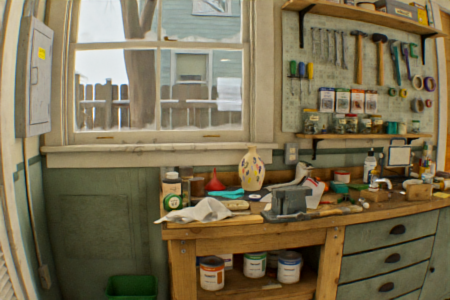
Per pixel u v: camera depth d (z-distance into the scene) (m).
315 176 1.938
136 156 1.727
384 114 1.995
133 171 1.748
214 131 1.849
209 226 1.197
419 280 1.517
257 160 1.687
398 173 1.981
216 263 1.464
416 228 1.456
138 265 1.804
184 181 1.714
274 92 1.857
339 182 1.755
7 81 0.995
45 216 1.651
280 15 1.818
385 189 1.683
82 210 1.706
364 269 1.411
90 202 1.711
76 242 1.714
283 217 1.156
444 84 2.098
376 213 1.328
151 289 1.765
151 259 1.816
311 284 1.482
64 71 1.629
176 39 1.797
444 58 2.081
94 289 1.765
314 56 1.859
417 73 2.026
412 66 2.012
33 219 1.410
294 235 1.312
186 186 1.718
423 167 1.753
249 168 1.672
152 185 1.776
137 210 1.773
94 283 1.762
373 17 1.770
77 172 1.687
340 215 1.299
